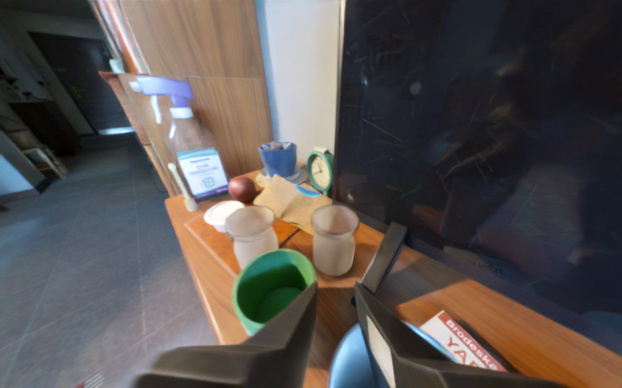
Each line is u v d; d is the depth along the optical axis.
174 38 0.421
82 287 0.787
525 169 0.116
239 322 0.188
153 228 1.137
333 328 0.180
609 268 0.107
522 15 0.096
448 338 0.155
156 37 0.401
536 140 0.108
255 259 0.177
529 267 0.133
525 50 0.099
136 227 1.152
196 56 0.460
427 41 0.127
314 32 0.412
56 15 3.640
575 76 0.091
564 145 0.102
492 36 0.106
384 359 0.062
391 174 0.186
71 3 3.252
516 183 0.122
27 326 0.655
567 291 0.123
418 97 0.144
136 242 1.028
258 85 0.598
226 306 0.203
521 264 0.136
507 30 0.101
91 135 4.502
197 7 0.430
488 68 0.111
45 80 3.704
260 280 0.191
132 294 0.750
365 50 0.159
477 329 0.175
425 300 0.201
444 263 0.181
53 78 3.861
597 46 0.084
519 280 0.141
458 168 0.142
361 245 0.278
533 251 0.128
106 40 4.167
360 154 0.205
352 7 0.154
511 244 0.136
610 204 0.098
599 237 0.105
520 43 0.100
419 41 0.130
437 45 0.124
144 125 0.437
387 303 0.200
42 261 0.927
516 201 0.125
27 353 0.583
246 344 0.059
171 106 0.460
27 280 0.828
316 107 0.494
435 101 0.137
